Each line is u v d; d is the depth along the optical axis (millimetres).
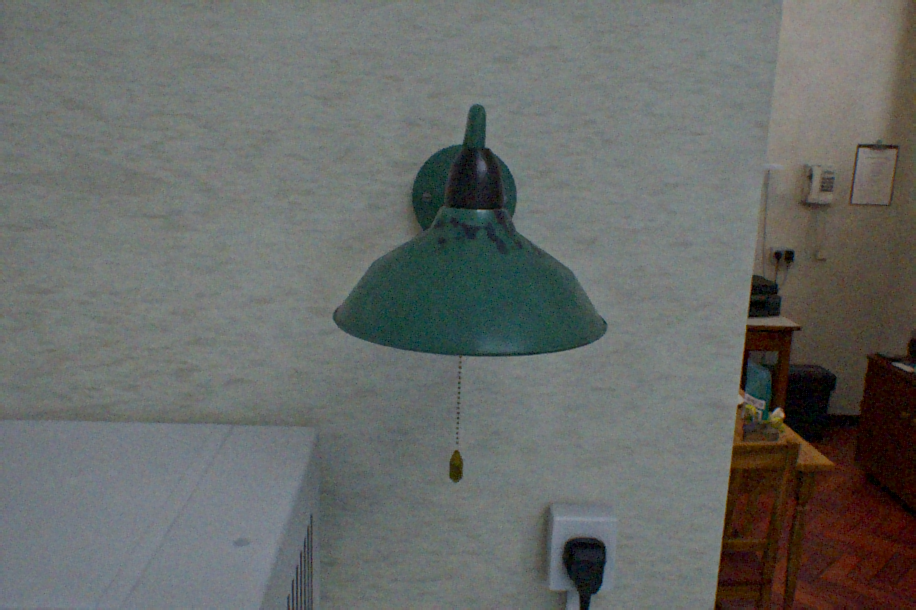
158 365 765
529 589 827
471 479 800
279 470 653
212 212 737
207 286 751
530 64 717
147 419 776
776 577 3279
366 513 804
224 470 649
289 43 707
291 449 694
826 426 4927
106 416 775
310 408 779
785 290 4752
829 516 3808
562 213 746
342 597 823
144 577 499
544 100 724
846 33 4452
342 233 744
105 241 739
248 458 673
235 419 779
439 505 805
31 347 758
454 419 786
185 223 738
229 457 674
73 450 676
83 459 660
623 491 807
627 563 824
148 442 698
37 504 584
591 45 716
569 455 797
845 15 4431
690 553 824
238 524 566
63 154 722
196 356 765
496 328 520
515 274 542
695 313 771
